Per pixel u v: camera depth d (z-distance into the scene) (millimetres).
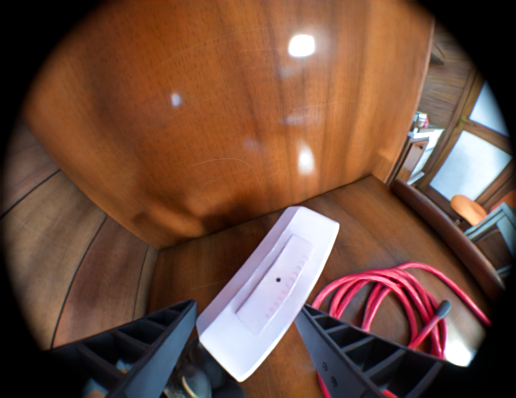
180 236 181
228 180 138
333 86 85
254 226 185
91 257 71
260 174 144
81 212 71
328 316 51
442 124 424
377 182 187
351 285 100
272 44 54
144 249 160
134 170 92
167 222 153
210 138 100
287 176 156
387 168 211
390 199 154
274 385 52
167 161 101
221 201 156
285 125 109
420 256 84
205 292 129
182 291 132
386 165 201
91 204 86
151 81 51
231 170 130
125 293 96
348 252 125
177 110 75
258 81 76
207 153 109
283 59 64
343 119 114
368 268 105
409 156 468
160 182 112
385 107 104
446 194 599
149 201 122
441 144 514
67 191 55
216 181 134
